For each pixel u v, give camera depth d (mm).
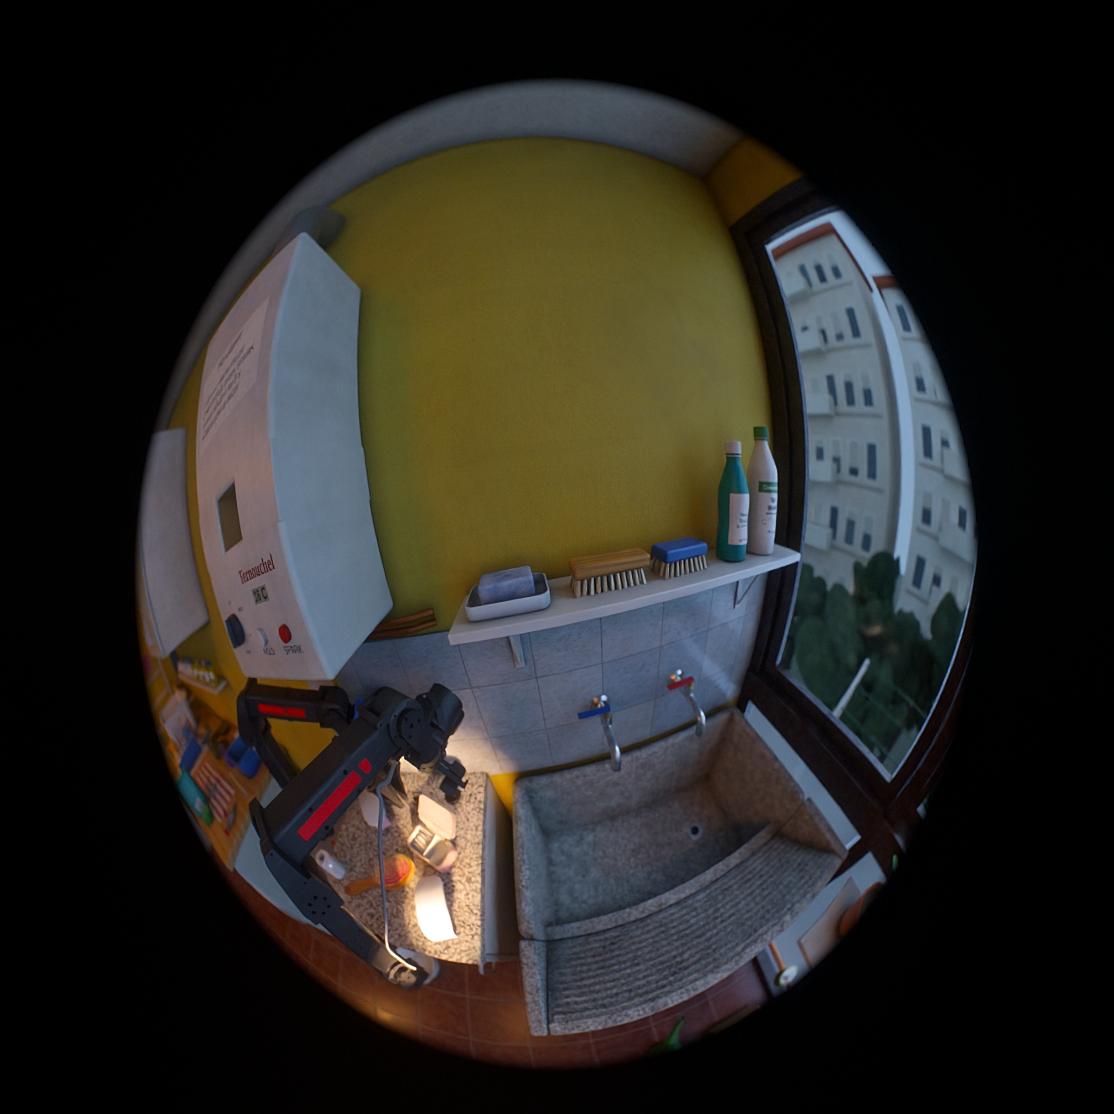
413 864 326
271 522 161
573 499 432
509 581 354
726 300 335
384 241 204
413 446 364
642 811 715
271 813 74
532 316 328
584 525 448
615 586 393
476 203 214
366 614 333
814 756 333
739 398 411
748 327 358
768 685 553
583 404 387
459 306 301
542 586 423
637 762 612
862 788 154
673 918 267
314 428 211
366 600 338
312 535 222
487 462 393
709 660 591
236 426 108
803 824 267
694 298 335
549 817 647
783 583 509
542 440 396
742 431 435
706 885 331
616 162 176
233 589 161
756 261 251
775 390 391
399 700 256
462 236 245
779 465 449
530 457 402
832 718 319
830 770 269
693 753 662
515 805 521
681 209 240
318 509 234
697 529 484
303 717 296
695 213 241
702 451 437
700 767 710
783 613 513
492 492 409
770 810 400
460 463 387
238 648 183
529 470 408
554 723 563
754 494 396
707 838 542
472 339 326
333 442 257
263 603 181
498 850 483
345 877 231
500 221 244
